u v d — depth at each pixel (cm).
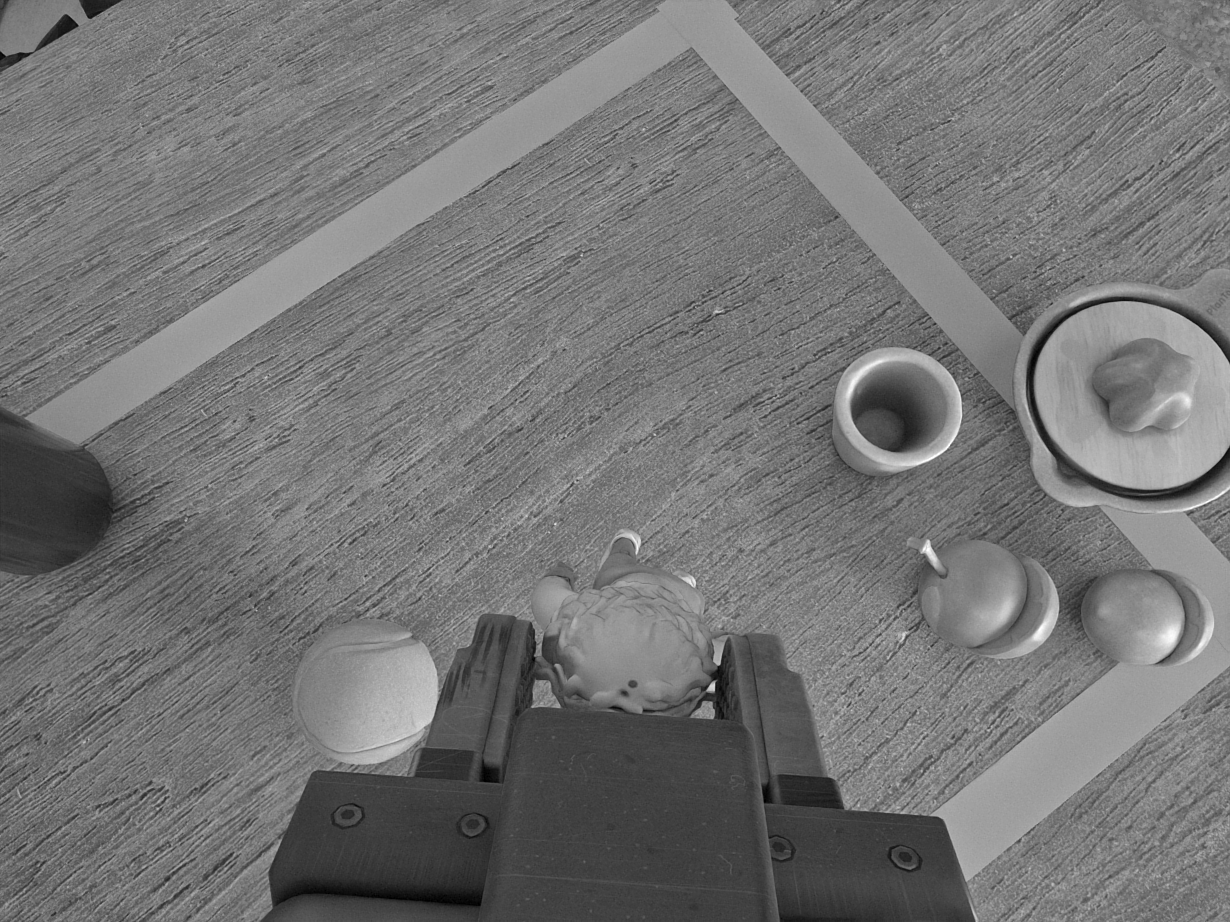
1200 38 159.3
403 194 56.5
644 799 11.4
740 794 11.5
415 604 50.0
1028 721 46.9
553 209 55.8
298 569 50.8
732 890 10.3
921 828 14.1
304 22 60.2
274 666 49.5
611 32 58.8
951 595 44.7
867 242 54.2
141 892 46.9
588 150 56.7
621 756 12.0
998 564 44.6
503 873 10.3
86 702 49.5
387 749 43.5
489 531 50.8
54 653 50.3
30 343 55.2
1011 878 45.1
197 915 46.5
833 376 52.2
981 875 45.2
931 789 46.3
